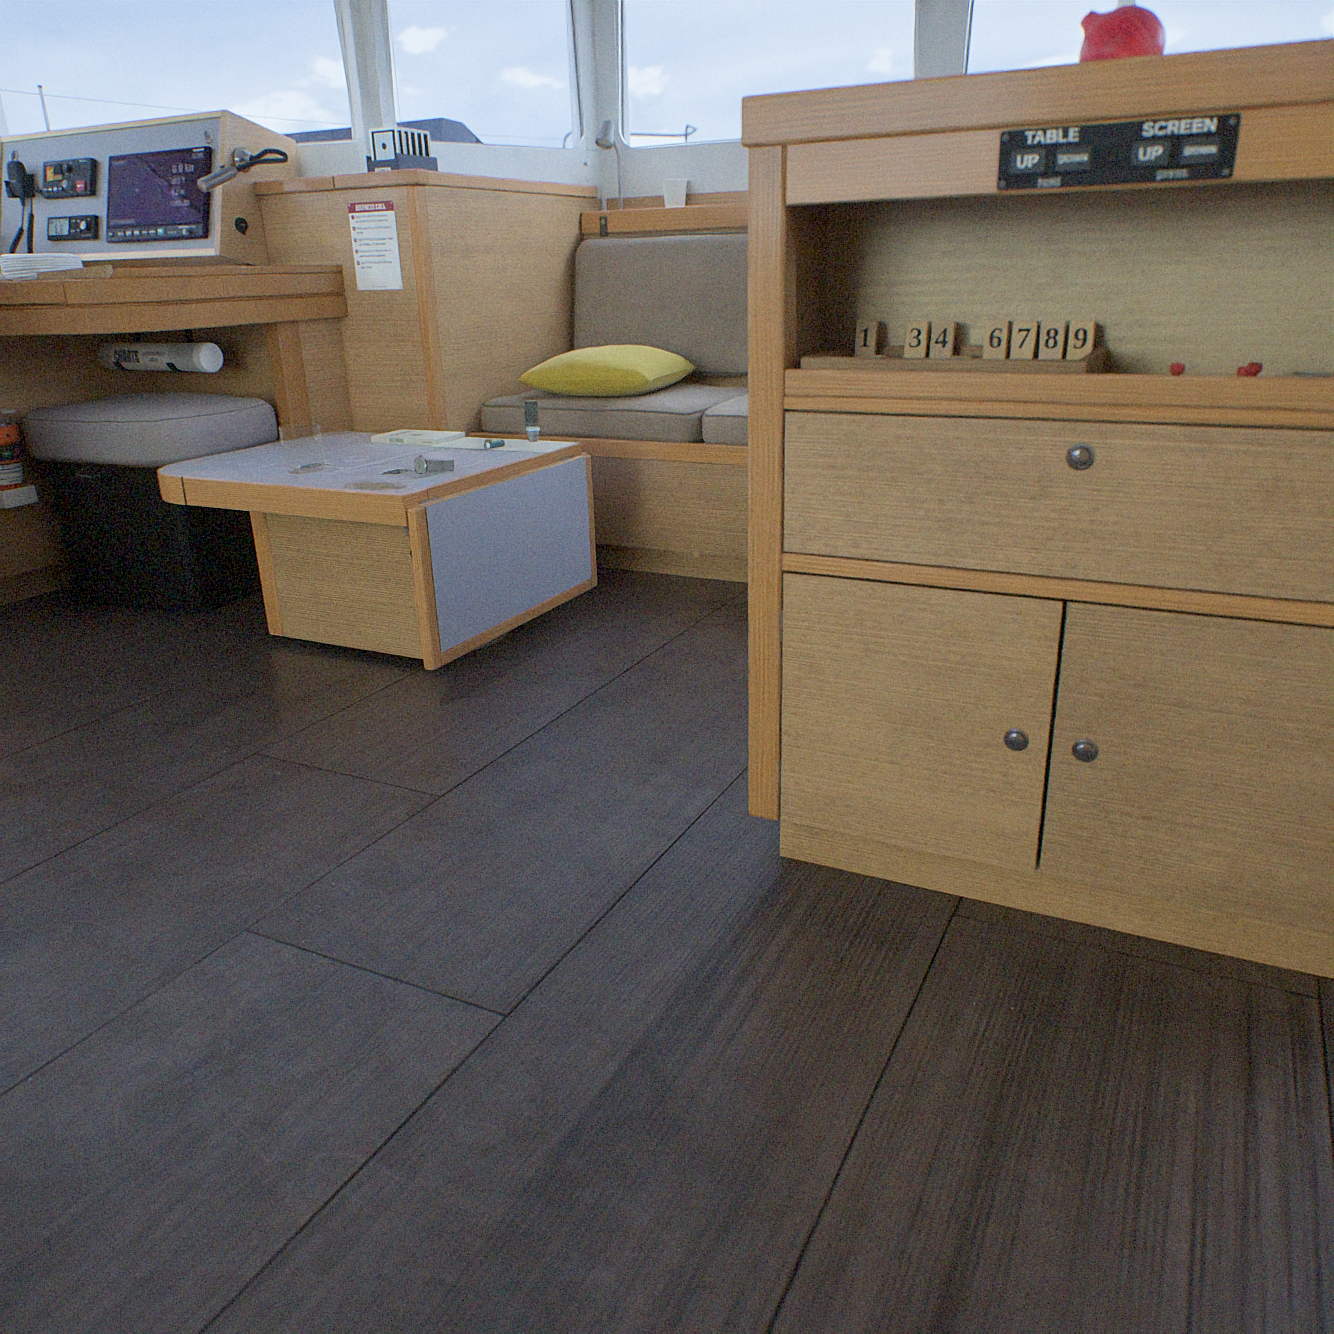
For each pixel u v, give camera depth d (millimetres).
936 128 1075
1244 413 1046
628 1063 1123
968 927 1334
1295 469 1039
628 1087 1090
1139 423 1093
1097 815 1236
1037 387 1121
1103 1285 867
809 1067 1110
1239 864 1182
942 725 1286
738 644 2346
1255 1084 1071
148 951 1333
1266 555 1074
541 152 3258
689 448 2691
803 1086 1085
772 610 1339
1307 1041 1127
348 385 2963
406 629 2251
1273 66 940
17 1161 1020
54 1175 1003
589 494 2541
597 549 2967
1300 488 1042
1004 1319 841
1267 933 1238
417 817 1642
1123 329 1261
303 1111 1071
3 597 2779
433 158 2845
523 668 2241
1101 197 1228
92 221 2989
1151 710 1172
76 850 1574
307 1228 939
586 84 3298
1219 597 1105
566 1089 1090
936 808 1325
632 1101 1072
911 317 1363
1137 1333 828
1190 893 1217
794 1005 1203
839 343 1414
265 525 2334
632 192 3382
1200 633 1124
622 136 3350
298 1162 1009
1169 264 1219
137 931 1374
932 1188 962
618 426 2791
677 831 1580
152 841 1593
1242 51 947
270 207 2888
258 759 1854
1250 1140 1004
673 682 2143
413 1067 1126
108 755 1886
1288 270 1171
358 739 1922
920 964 1267
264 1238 931
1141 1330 830
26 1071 1136
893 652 1285
